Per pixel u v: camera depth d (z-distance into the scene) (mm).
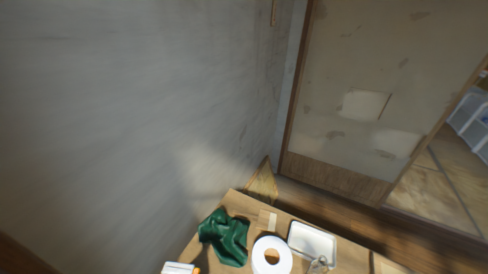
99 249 425
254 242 694
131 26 351
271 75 1176
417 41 1012
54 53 269
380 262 627
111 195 413
